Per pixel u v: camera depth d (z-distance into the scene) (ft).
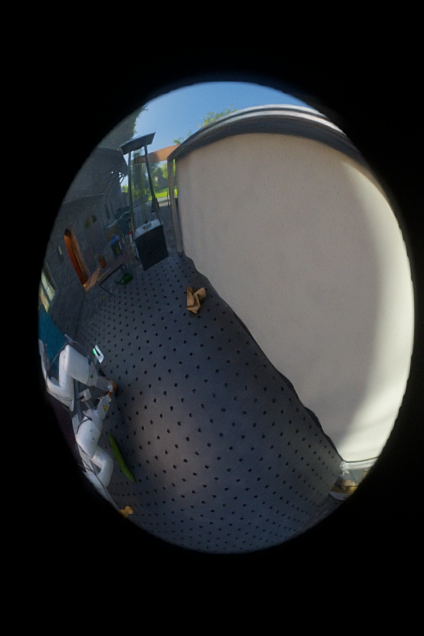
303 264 0.646
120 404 0.923
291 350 1.031
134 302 1.767
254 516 0.344
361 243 0.237
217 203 1.035
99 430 0.382
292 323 0.915
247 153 0.490
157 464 0.674
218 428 1.012
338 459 0.493
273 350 1.280
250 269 1.141
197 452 0.875
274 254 0.830
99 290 6.001
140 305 1.739
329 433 0.760
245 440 0.948
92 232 6.771
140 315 1.638
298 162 0.306
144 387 1.124
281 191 0.524
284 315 0.970
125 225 7.822
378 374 0.227
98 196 5.205
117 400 0.934
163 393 1.135
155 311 1.695
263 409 1.123
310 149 0.185
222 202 0.972
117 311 1.641
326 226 0.398
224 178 0.784
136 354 1.316
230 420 1.062
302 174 0.341
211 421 1.076
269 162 0.445
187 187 1.326
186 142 0.623
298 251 0.640
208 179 0.939
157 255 5.023
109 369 1.108
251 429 1.011
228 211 0.985
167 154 7.257
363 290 0.320
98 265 7.924
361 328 0.389
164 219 13.469
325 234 0.426
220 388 1.236
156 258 5.080
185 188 1.380
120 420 0.812
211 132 0.434
